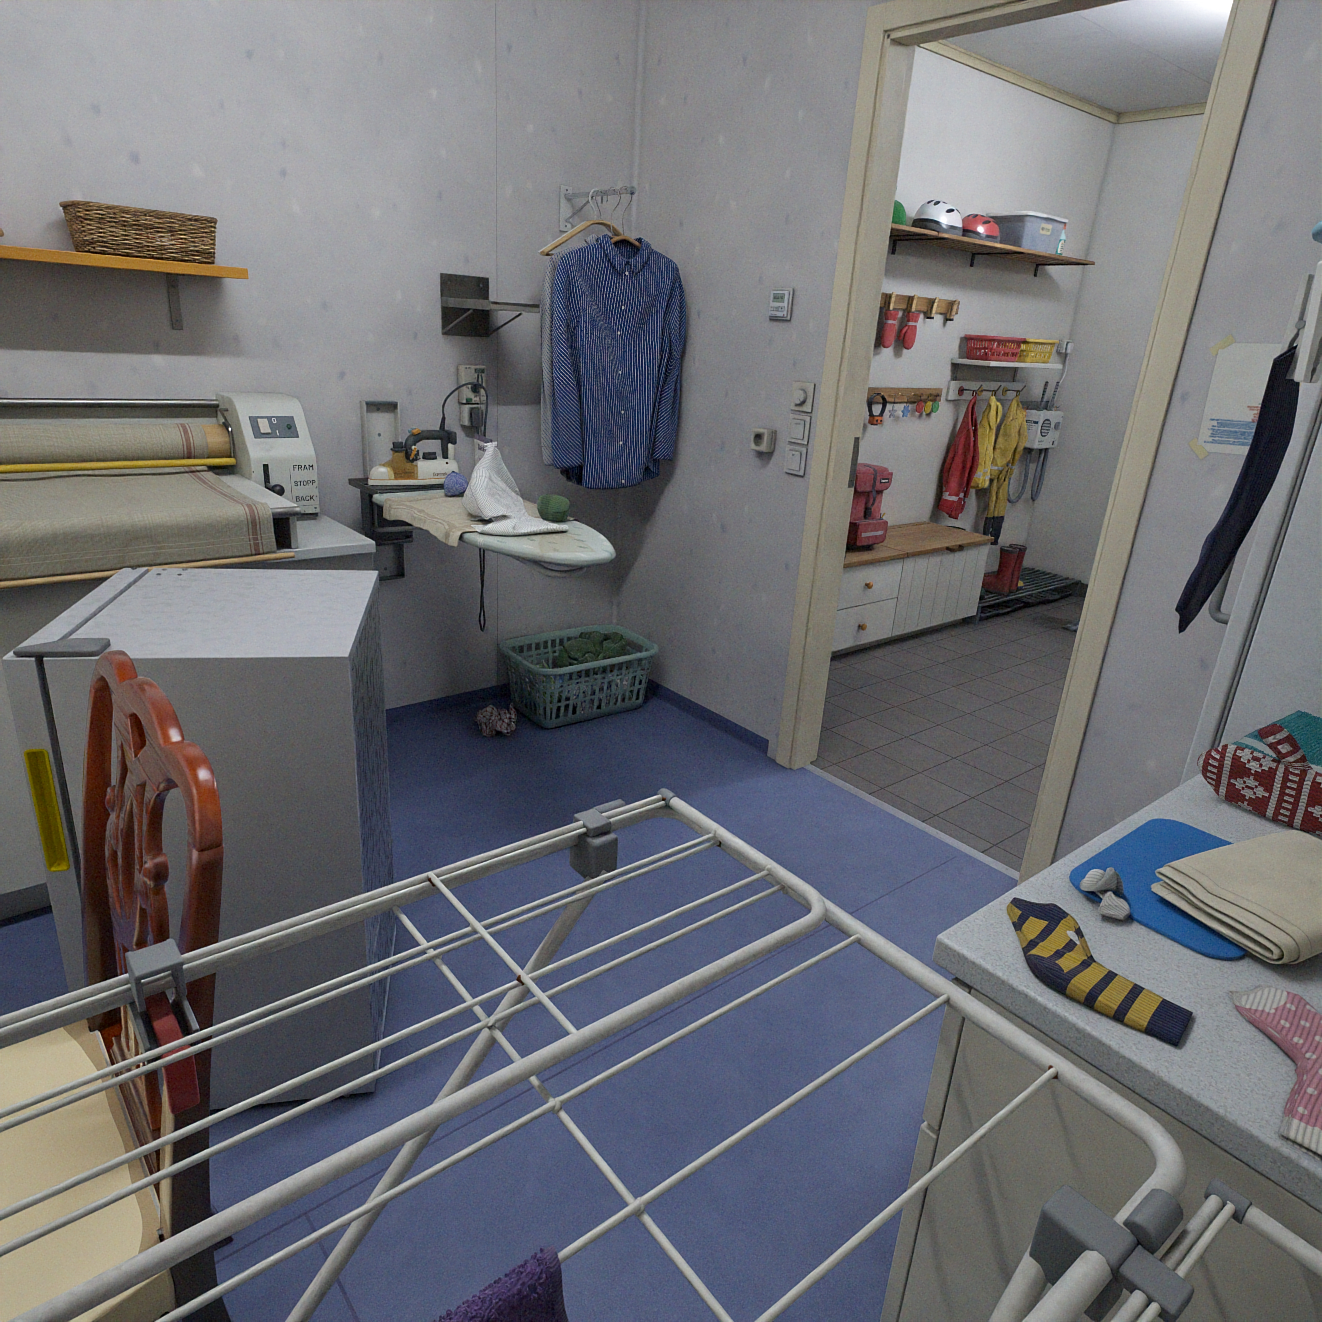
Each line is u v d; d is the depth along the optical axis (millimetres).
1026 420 5030
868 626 4042
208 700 1330
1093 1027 678
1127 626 2072
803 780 2917
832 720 3385
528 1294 445
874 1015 1932
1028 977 726
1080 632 2158
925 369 4380
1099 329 4988
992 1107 757
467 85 2621
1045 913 806
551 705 3100
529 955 2037
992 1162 768
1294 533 1266
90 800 1105
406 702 3118
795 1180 1547
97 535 1807
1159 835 947
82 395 2265
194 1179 883
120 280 2242
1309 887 816
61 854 1382
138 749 941
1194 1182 636
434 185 2647
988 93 4053
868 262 2461
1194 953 771
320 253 2509
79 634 1358
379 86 2476
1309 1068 644
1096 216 4900
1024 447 5076
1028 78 4167
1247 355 1800
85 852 1113
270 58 2300
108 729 1099
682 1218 1468
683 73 2811
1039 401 5108
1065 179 4625
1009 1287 516
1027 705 3657
